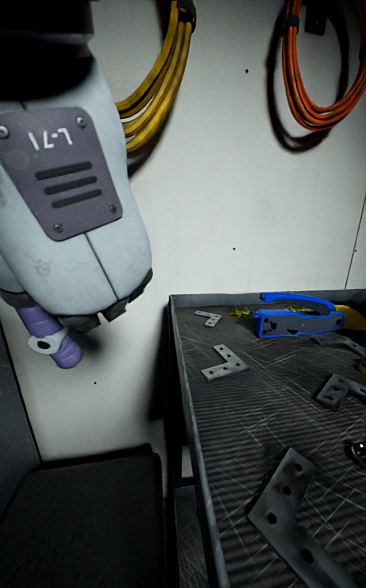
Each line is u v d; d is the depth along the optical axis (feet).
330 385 0.681
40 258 0.249
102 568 1.034
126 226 0.309
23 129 0.188
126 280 0.346
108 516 1.261
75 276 0.283
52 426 1.867
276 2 1.293
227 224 1.641
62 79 0.197
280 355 0.892
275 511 0.353
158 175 1.458
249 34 1.318
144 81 1.040
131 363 1.829
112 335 1.725
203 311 1.425
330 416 0.575
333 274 1.952
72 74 0.203
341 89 1.512
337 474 0.424
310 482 0.410
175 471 2.001
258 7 1.284
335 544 0.316
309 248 1.830
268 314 1.010
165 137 1.401
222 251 1.695
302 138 1.561
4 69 0.168
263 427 0.540
